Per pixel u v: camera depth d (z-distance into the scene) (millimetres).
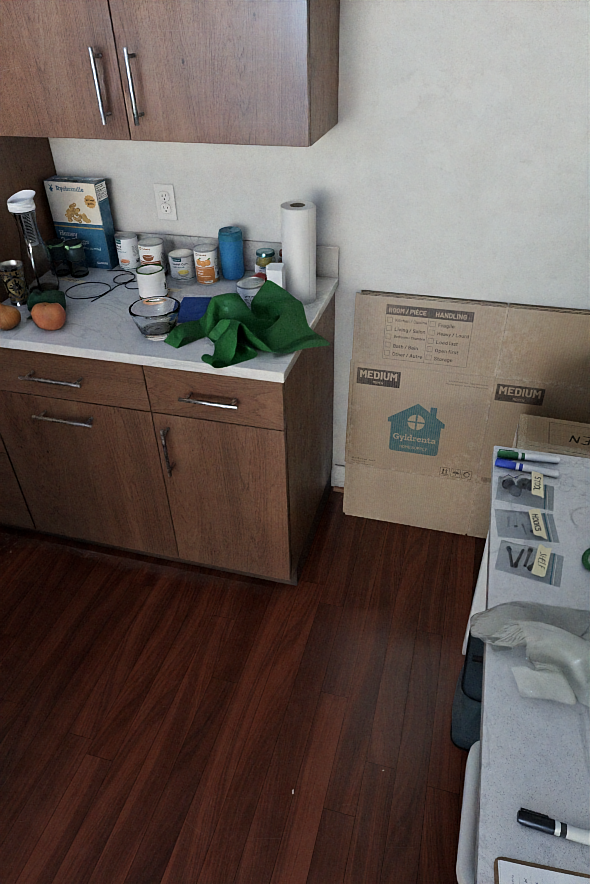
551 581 1174
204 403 1658
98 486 2040
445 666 1909
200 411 1736
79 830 1559
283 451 1739
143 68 1525
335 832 1543
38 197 2039
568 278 1864
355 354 2130
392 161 1807
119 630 2039
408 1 1578
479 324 1969
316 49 1472
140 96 1566
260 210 1996
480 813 852
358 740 1729
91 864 1498
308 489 2126
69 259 2049
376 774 1654
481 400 2087
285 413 1687
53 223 2130
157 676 1901
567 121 1636
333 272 2034
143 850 1520
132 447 1891
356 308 2061
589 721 953
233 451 1790
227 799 1611
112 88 1573
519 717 960
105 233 2074
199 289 1989
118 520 2116
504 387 2044
